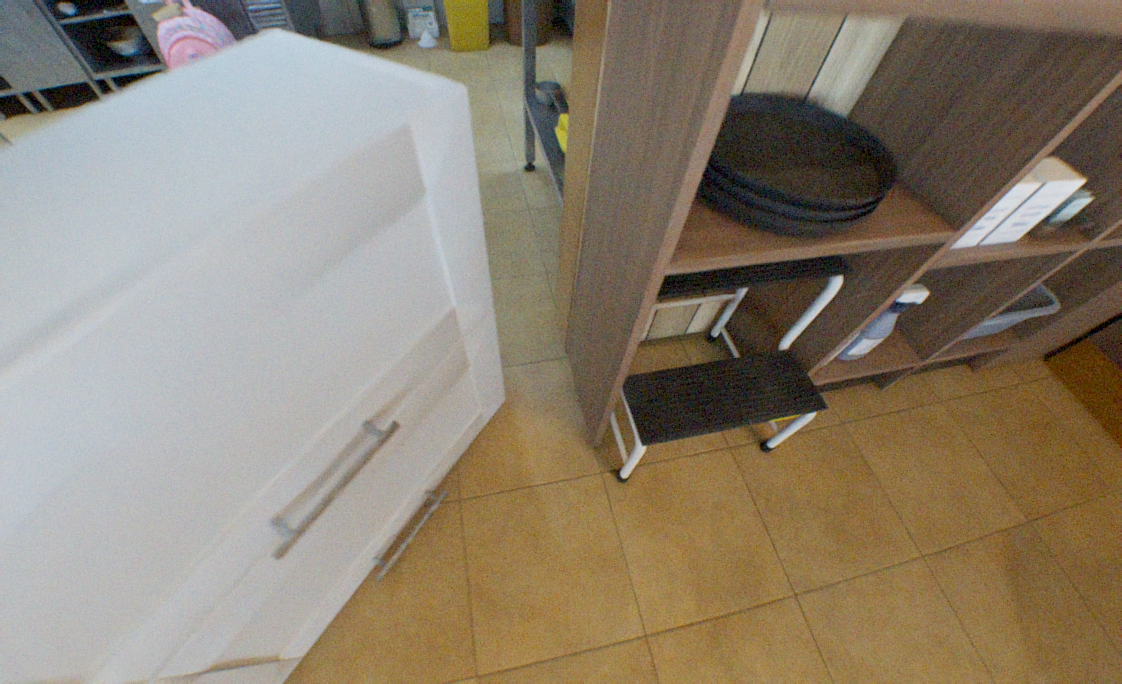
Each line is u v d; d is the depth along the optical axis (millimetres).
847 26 551
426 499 911
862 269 701
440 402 756
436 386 699
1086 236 641
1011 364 1168
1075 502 935
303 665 737
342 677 729
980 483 962
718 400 798
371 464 635
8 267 269
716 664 757
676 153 390
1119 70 357
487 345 801
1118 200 593
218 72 449
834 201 456
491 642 770
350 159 354
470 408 897
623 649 769
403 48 2354
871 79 621
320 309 414
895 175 496
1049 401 1098
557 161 1160
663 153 415
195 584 424
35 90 1850
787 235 515
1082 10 297
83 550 307
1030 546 878
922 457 998
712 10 298
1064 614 799
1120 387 1007
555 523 896
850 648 771
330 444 522
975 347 1001
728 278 666
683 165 381
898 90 583
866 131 556
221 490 408
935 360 981
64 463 264
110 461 298
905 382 1123
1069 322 963
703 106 333
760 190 480
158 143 361
